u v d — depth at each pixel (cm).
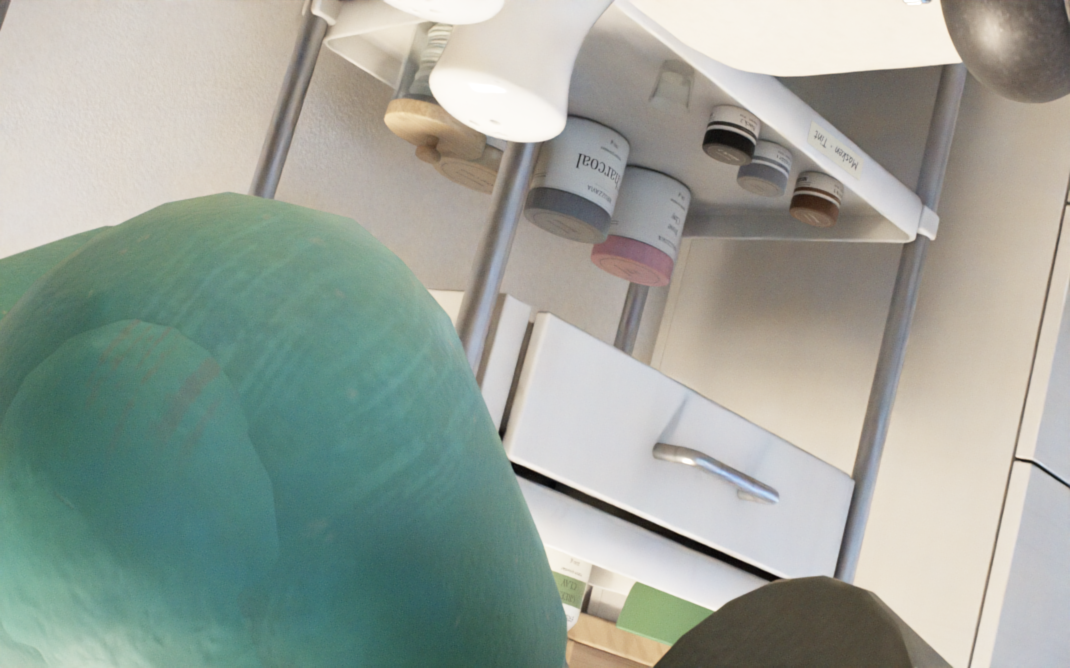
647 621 111.6
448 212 142.7
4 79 112.1
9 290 8.7
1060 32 26.7
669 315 161.3
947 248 136.2
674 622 110.8
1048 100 28.6
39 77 114.0
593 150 125.9
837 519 113.6
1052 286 126.7
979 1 26.9
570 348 93.1
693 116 118.1
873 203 115.4
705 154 125.8
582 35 31.7
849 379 140.0
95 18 117.0
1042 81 27.6
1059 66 27.3
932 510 128.5
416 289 5.1
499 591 5.1
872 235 124.0
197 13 123.1
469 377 5.2
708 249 160.0
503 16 30.5
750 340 151.1
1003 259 131.2
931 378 133.0
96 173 117.7
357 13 116.6
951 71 124.1
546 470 92.3
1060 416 125.9
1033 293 127.7
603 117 125.2
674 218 134.3
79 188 116.8
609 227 128.6
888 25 39.4
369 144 135.9
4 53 112.0
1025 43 26.9
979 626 121.8
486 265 89.6
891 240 122.4
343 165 134.1
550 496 93.2
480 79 30.2
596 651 157.2
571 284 154.3
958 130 139.5
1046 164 130.9
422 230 140.6
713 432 103.0
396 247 138.6
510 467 5.8
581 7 31.1
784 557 109.2
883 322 139.1
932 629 124.8
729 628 5.1
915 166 142.1
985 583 122.5
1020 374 126.2
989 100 137.9
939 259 136.5
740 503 105.4
